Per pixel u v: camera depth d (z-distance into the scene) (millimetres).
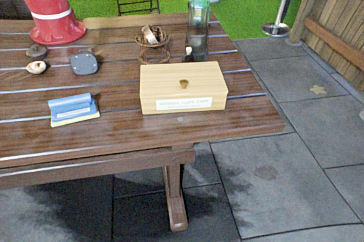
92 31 1050
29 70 805
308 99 1934
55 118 650
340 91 1995
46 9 912
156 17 1154
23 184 943
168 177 1201
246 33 2728
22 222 1252
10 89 769
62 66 861
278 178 1428
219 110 707
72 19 995
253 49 2466
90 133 643
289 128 1706
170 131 649
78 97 656
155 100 662
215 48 955
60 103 645
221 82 682
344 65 2022
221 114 695
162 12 3103
